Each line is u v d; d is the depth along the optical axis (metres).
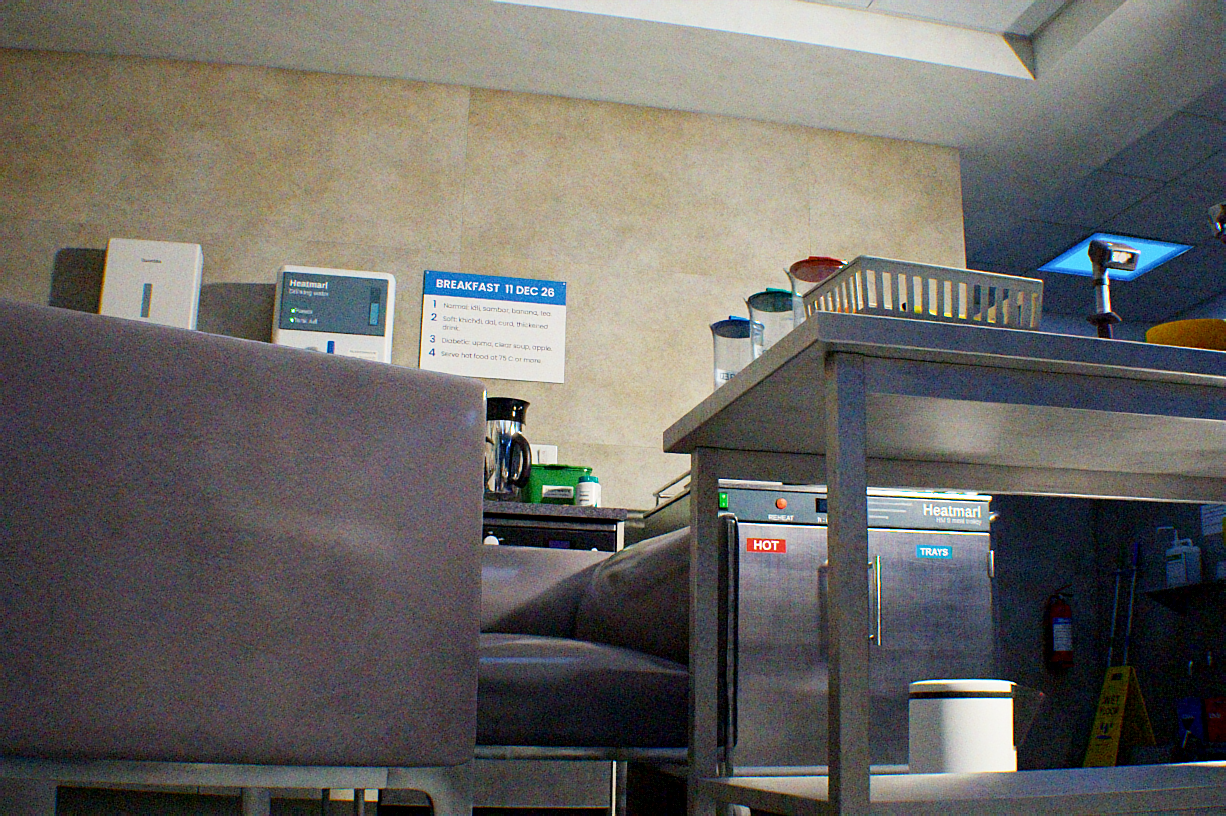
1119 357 1.720
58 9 3.838
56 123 4.047
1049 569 7.936
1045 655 7.802
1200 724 6.088
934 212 4.695
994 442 2.202
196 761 1.215
